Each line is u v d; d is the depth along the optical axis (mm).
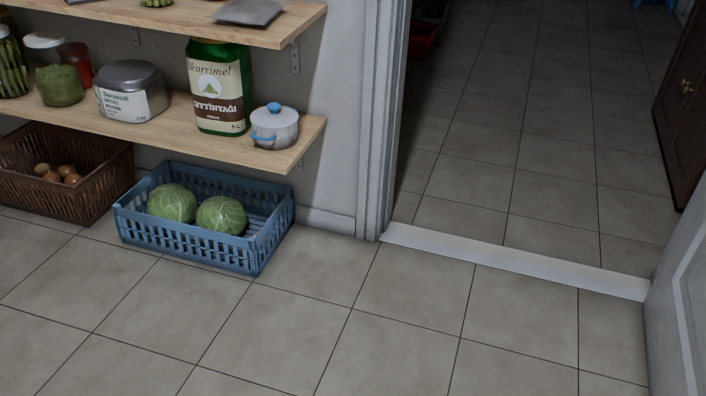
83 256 1785
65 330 1544
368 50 1496
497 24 3809
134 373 1443
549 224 2032
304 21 1353
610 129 2649
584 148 2492
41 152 2170
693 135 2075
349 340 1561
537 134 2577
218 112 1514
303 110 1696
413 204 2093
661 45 3620
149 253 1811
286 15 1382
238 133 1559
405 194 2143
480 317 1653
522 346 1572
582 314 1681
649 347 1549
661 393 1373
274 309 1641
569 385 1474
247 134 1582
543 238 1965
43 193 1832
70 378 1422
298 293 1698
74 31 1785
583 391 1461
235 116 1522
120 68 1598
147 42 1723
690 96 2185
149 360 1477
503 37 3606
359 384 1447
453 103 2797
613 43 3610
